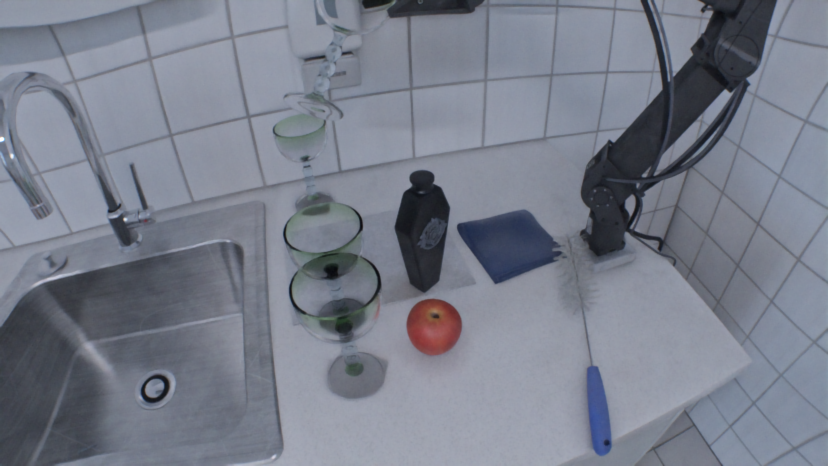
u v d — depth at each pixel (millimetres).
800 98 752
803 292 826
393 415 469
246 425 451
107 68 594
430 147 892
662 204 1234
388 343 548
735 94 407
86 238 729
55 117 604
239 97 713
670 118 395
